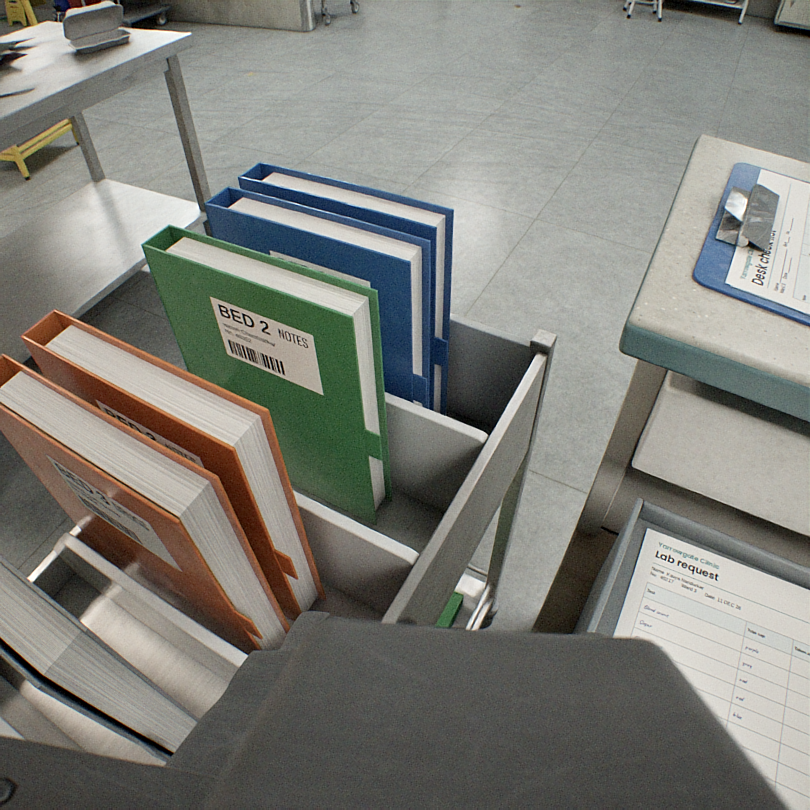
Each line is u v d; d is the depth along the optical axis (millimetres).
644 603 436
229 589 444
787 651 403
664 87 3581
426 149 2894
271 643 551
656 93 3498
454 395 792
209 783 55
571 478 1575
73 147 3106
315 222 579
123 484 378
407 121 3138
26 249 1945
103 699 342
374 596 601
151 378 438
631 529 461
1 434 1697
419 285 573
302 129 3098
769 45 4392
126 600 536
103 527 501
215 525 398
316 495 726
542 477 1579
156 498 366
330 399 562
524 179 2676
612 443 528
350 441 596
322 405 577
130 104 3513
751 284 385
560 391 1787
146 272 2241
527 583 1376
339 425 586
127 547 503
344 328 480
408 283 534
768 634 412
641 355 379
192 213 2051
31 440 422
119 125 3282
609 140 2986
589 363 1865
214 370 642
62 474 440
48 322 482
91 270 1838
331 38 4294
